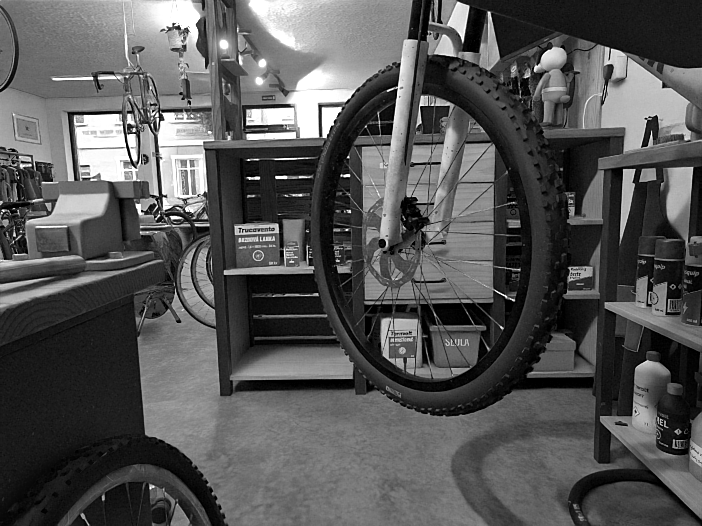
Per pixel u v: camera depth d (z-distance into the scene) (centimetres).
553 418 186.3
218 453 166.5
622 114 195.0
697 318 117.5
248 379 214.5
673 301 127.5
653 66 56.9
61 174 1000.1
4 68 766.3
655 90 172.7
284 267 212.7
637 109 184.2
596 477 142.2
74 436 59.2
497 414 190.7
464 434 175.3
